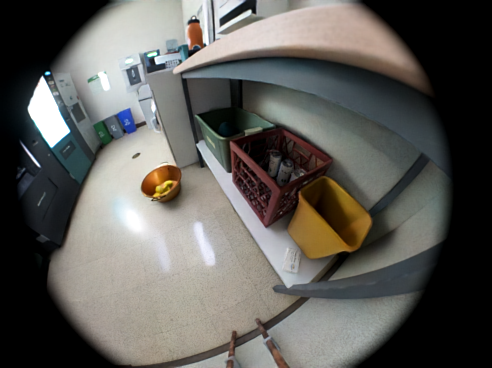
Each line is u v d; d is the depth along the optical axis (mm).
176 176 1132
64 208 732
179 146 1128
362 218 324
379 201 359
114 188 1130
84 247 650
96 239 722
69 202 827
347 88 81
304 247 452
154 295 536
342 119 434
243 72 200
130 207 968
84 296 395
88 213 888
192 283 612
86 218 846
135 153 1597
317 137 594
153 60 610
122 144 1877
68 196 831
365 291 104
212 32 849
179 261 699
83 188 1138
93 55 955
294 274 421
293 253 450
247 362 202
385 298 131
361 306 176
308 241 413
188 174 1238
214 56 171
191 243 785
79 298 369
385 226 365
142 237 790
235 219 907
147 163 1403
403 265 67
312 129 601
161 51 1616
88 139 1432
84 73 1049
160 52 1621
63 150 840
